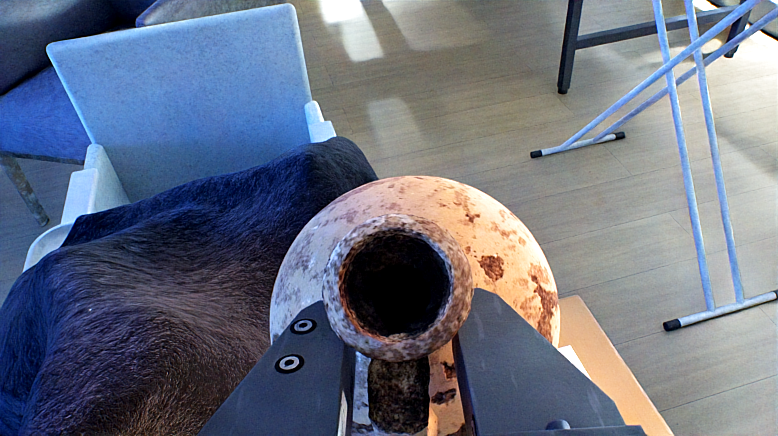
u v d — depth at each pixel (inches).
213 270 22.98
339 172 25.15
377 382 6.92
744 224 68.34
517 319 6.94
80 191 30.94
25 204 78.62
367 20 115.23
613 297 61.56
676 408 52.06
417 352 6.64
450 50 104.08
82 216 28.52
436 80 96.64
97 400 15.17
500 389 5.86
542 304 8.98
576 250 66.80
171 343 16.53
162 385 15.82
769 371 54.23
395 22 113.84
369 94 94.56
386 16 116.10
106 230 28.17
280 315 9.25
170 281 21.88
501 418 5.50
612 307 60.61
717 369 54.68
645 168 76.88
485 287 8.67
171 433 16.56
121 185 37.16
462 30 109.66
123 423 15.12
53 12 66.33
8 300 24.87
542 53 101.38
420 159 81.05
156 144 36.10
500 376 6.03
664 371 54.83
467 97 92.22
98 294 18.65
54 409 15.15
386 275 7.98
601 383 21.67
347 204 9.60
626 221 69.81
